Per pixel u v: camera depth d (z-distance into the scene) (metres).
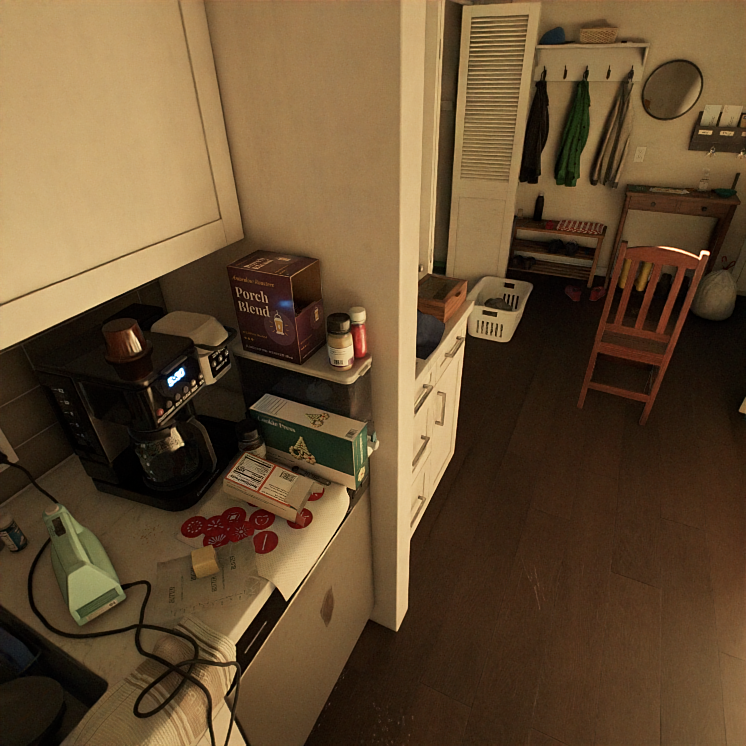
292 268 0.936
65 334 1.068
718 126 3.397
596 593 1.784
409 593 1.805
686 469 2.306
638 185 3.841
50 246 0.690
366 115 0.799
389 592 1.565
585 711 1.457
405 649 1.631
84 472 1.106
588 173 3.993
